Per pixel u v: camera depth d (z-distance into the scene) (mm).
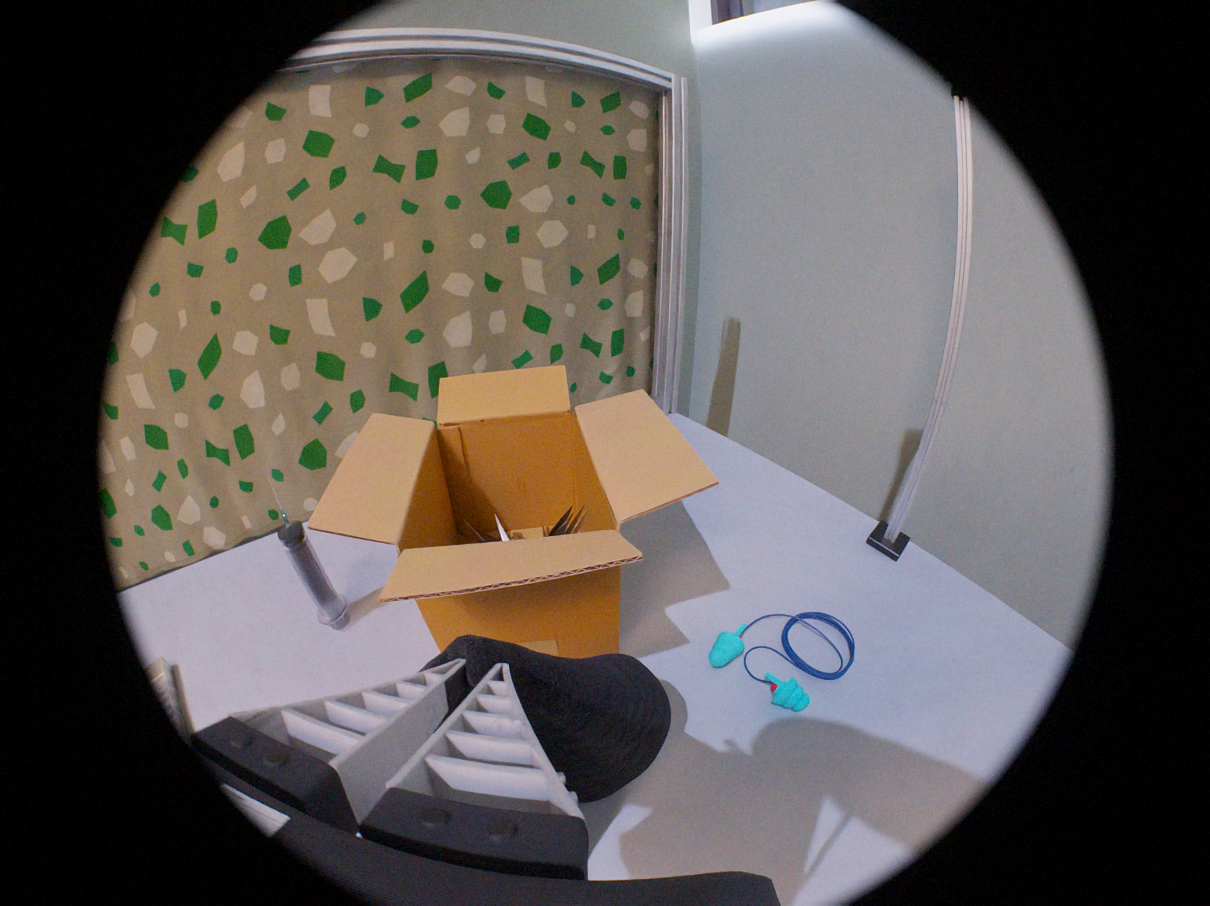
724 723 292
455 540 469
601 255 647
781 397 924
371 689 82
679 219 654
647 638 383
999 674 247
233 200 258
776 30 461
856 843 156
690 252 956
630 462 335
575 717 154
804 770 235
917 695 269
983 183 333
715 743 275
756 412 1001
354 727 66
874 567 446
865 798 192
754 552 489
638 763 212
